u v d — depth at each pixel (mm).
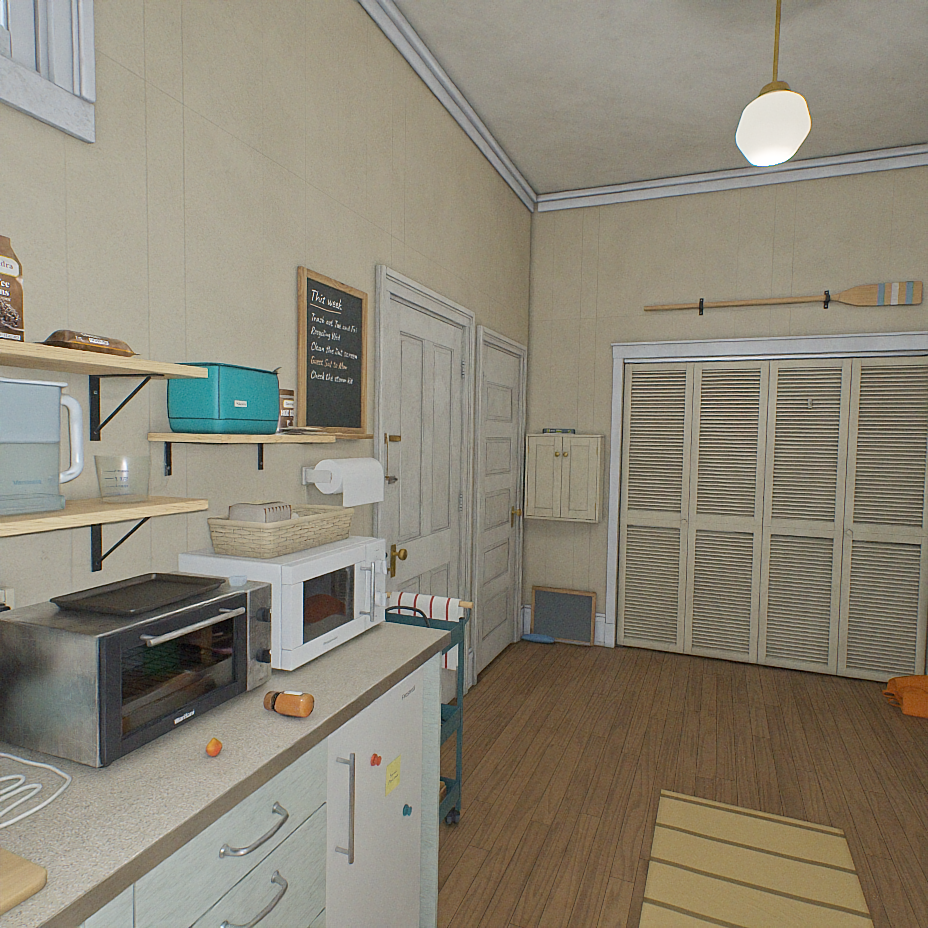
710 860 2210
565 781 2699
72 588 1397
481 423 3642
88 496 1424
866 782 2751
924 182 3668
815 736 3164
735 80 3018
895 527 3816
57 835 882
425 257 2962
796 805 2563
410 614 2472
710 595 4222
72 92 1340
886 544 3851
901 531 3806
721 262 4079
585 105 3261
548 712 3367
